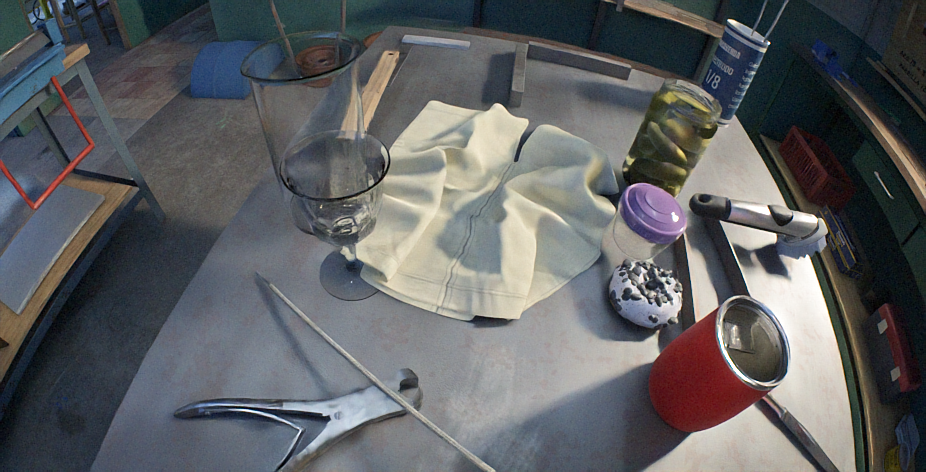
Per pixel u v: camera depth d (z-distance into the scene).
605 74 0.697
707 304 0.362
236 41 2.262
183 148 1.912
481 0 1.938
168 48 2.941
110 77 2.667
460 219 0.426
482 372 0.324
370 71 0.663
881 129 0.793
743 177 0.512
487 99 0.605
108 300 1.298
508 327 0.351
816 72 1.184
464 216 0.423
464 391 0.313
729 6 1.474
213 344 0.334
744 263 0.398
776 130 1.869
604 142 0.542
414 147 0.508
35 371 1.065
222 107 2.168
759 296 0.366
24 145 2.095
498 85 0.638
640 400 0.301
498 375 0.322
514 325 0.353
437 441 0.286
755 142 1.790
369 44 2.122
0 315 0.954
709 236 0.426
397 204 0.423
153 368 0.313
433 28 2.185
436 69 0.670
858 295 1.030
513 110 0.586
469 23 2.102
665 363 0.276
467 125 0.498
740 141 0.584
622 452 0.273
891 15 0.764
